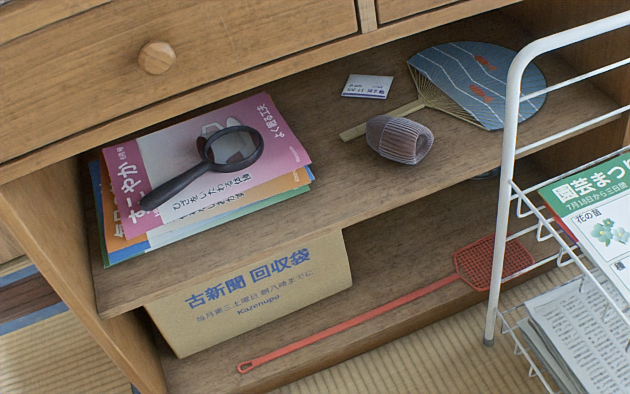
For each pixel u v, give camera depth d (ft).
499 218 2.613
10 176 1.879
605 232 2.274
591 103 2.939
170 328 3.166
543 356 2.941
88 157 3.293
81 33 1.665
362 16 1.963
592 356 2.711
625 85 2.787
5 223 1.986
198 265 2.623
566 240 3.517
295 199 2.804
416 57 3.411
